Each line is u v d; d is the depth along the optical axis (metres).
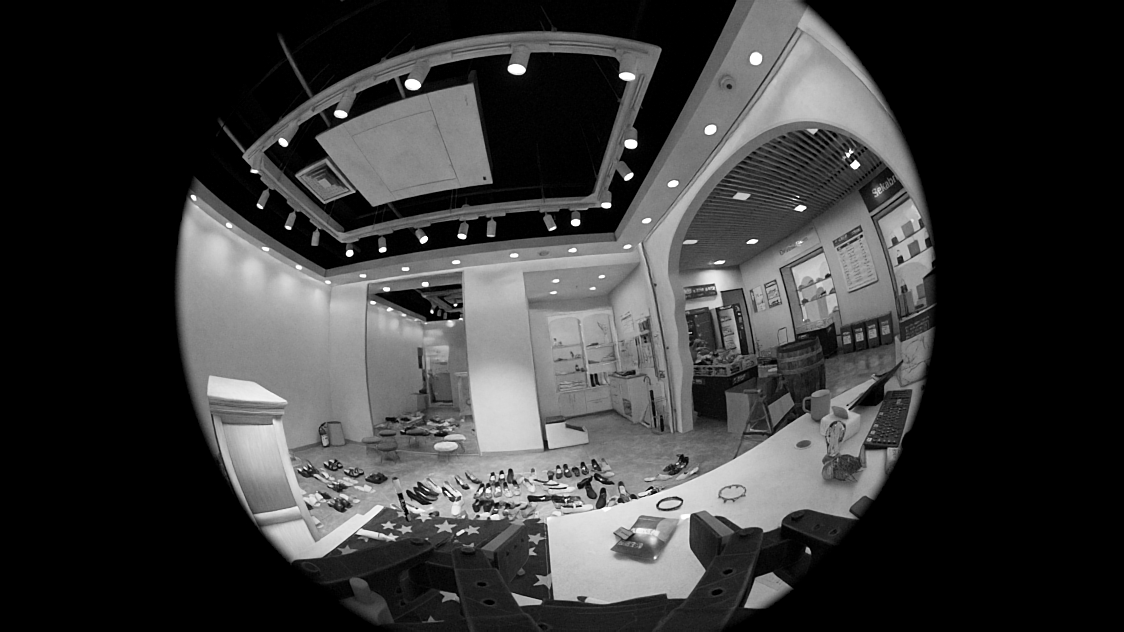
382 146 1.356
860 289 2.359
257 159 0.614
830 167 1.837
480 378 3.210
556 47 0.894
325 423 2.390
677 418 2.879
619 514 0.432
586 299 5.761
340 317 3.225
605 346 5.481
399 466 2.237
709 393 2.873
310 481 1.142
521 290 3.589
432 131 1.387
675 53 1.391
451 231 3.467
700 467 1.702
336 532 0.212
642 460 2.236
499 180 3.170
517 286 3.600
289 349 2.116
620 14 1.093
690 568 0.186
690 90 1.449
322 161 1.207
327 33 0.535
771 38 0.483
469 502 1.636
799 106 0.735
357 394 2.925
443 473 2.232
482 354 3.302
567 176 3.282
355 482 1.515
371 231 2.236
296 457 1.354
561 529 0.402
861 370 1.553
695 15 0.898
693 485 0.470
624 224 2.929
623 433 3.295
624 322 4.821
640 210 2.548
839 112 0.451
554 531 0.396
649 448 2.521
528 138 2.519
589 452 2.777
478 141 1.589
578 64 1.633
